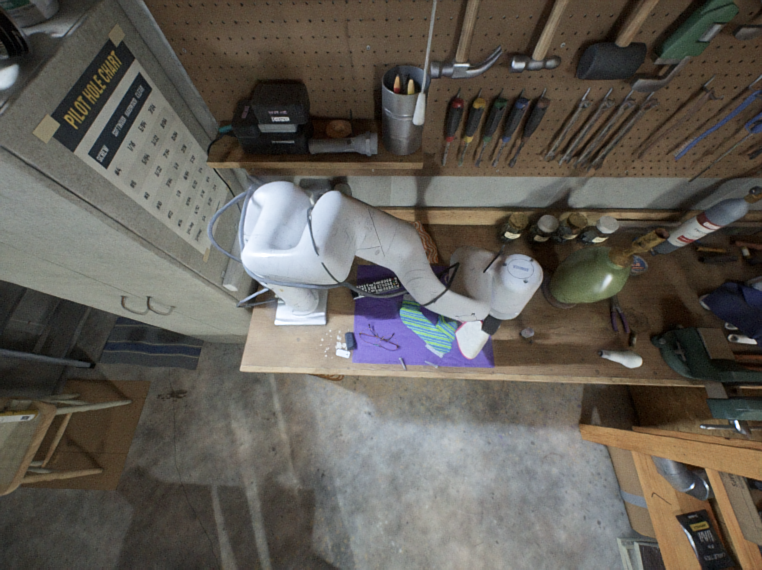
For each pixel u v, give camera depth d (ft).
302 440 5.251
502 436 5.184
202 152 2.460
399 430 5.273
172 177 2.121
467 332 2.523
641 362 2.716
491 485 4.884
